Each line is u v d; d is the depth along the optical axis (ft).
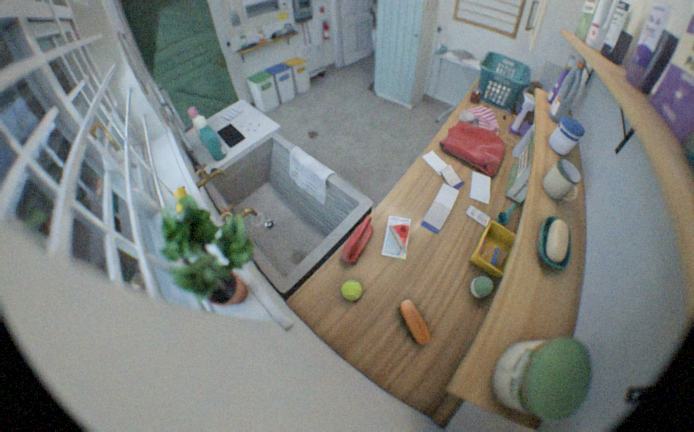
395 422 0.648
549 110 2.240
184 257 0.883
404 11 6.732
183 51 5.838
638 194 0.643
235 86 8.720
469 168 3.176
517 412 0.403
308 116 9.276
